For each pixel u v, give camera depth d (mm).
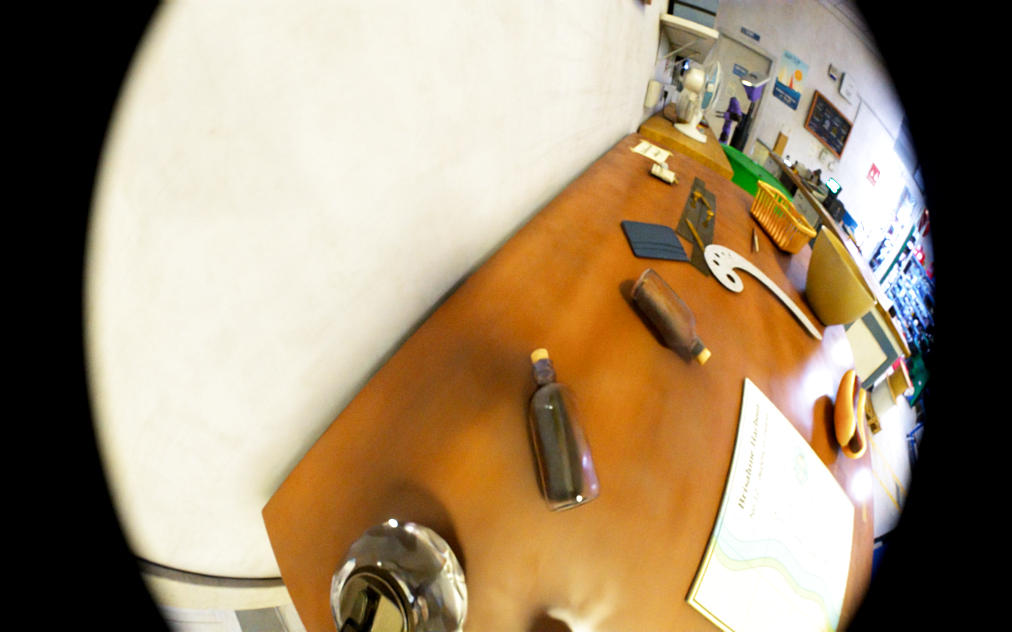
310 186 107
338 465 150
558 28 212
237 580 81
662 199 395
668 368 196
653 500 135
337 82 92
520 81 213
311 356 147
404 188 167
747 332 213
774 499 102
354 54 91
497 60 177
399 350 215
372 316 190
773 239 339
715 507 120
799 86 1114
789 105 1397
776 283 265
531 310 241
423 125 155
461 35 138
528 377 199
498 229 304
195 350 63
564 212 350
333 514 127
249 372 102
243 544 98
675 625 78
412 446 165
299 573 93
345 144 115
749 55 1558
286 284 114
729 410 164
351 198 134
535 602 105
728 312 232
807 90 1028
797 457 112
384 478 149
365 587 62
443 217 216
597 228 326
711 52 1947
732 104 1368
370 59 100
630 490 142
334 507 130
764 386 170
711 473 136
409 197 175
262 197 83
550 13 190
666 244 296
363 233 153
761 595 60
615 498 140
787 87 1289
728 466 136
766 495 107
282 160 86
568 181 433
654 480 143
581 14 228
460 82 161
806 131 1334
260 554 119
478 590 110
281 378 127
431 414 180
